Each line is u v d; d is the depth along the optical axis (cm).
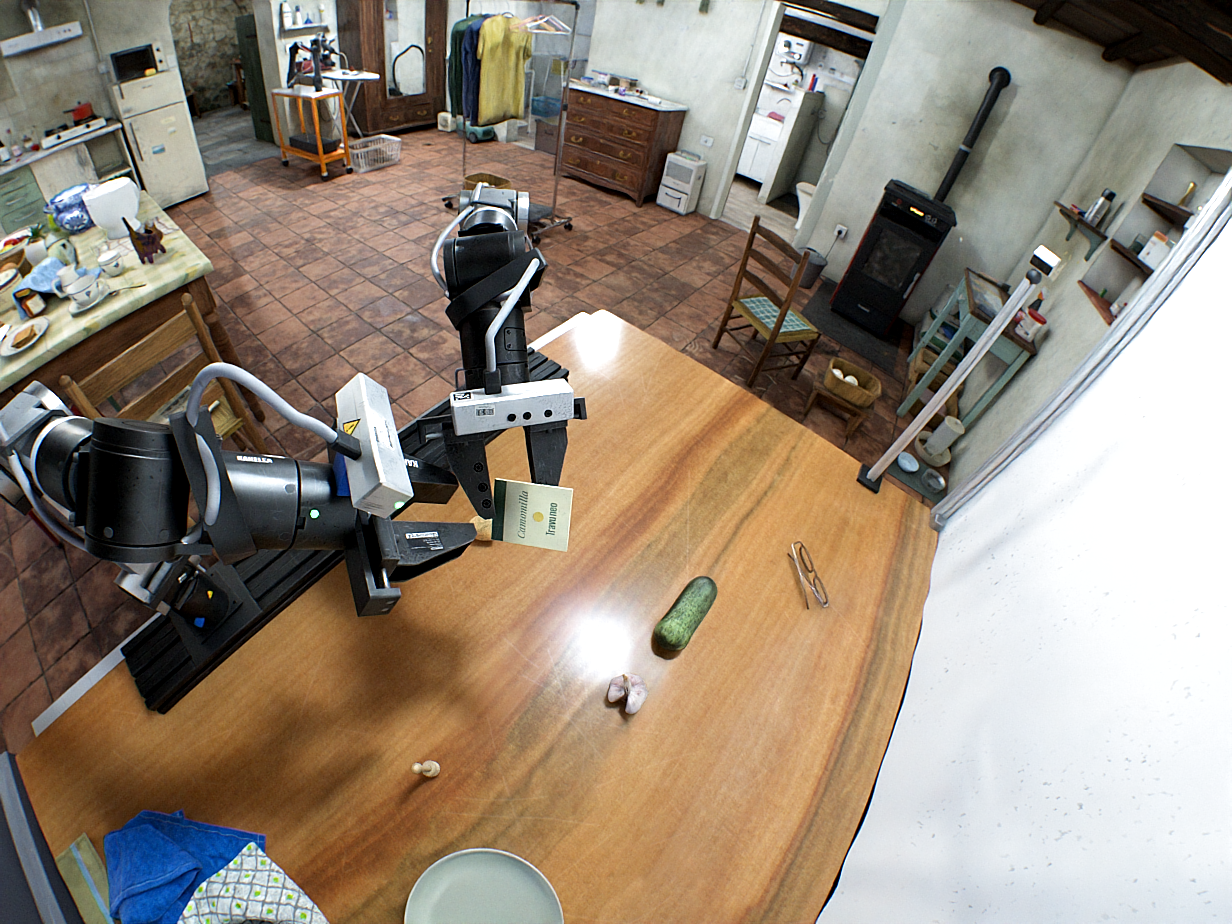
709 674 65.7
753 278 207.7
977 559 70.2
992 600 59.0
